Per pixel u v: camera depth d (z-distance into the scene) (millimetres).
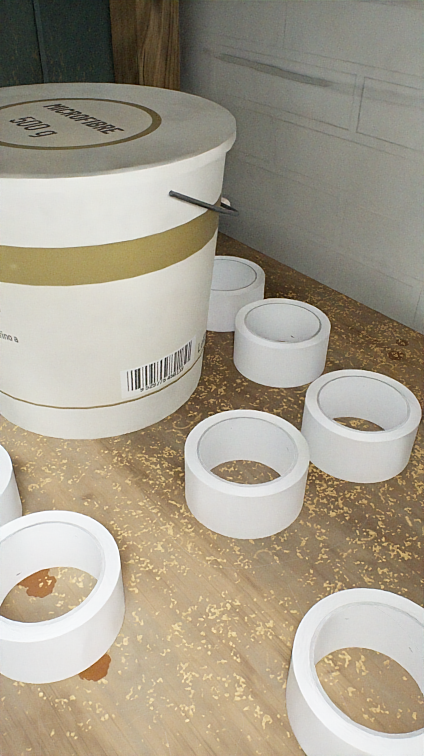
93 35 1000
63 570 463
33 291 467
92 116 525
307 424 549
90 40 1001
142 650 414
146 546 482
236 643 419
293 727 372
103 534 430
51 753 363
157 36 845
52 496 521
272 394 635
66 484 532
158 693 392
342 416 608
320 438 534
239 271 771
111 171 414
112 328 499
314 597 448
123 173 414
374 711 385
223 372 664
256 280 728
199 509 493
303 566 469
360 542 488
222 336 720
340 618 392
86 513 507
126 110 542
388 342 716
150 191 440
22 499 518
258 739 371
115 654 412
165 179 442
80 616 380
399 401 562
